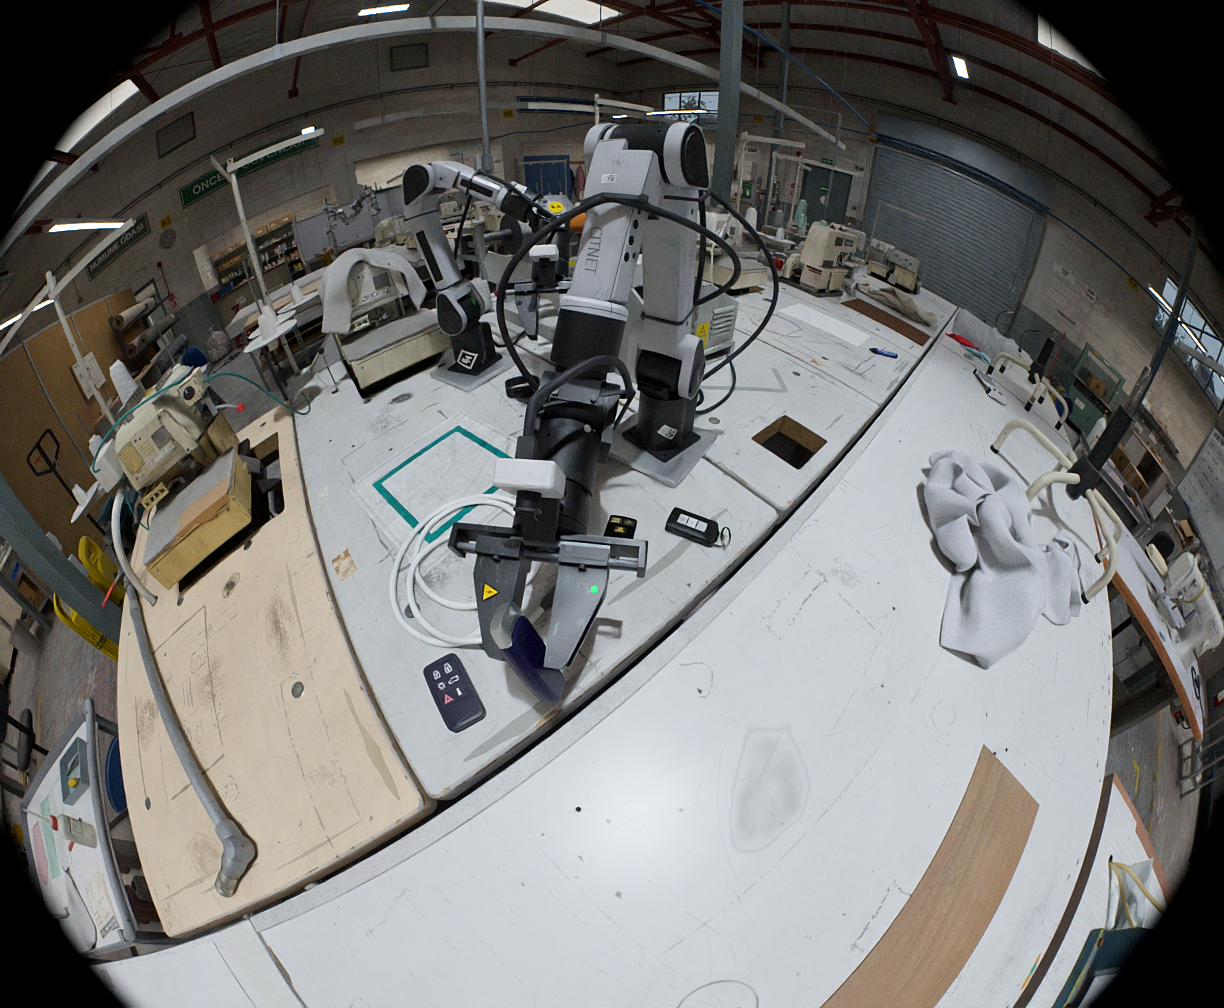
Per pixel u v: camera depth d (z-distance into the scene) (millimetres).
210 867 164
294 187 3365
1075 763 210
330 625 393
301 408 725
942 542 454
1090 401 2317
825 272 1210
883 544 488
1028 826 189
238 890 162
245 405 2420
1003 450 691
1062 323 2422
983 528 400
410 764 306
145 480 330
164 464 354
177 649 335
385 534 481
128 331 1739
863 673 371
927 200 3209
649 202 232
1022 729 280
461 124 4425
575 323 275
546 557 277
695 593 432
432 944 196
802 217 1716
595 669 377
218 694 311
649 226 315
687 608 435
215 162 214
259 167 2574
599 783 315
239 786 247
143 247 1731
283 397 2389
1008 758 263
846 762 310
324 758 294
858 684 364
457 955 193
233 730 288
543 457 285
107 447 248
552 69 4228
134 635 328
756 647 400
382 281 653
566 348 287
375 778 291
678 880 253
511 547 267
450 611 414
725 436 612
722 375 746
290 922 168
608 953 207
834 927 197
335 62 1852
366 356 649
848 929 192
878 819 264
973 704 323
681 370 446
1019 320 3126
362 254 581
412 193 427
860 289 1499
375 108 3164
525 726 338
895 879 215
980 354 1188
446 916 219
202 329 3696
